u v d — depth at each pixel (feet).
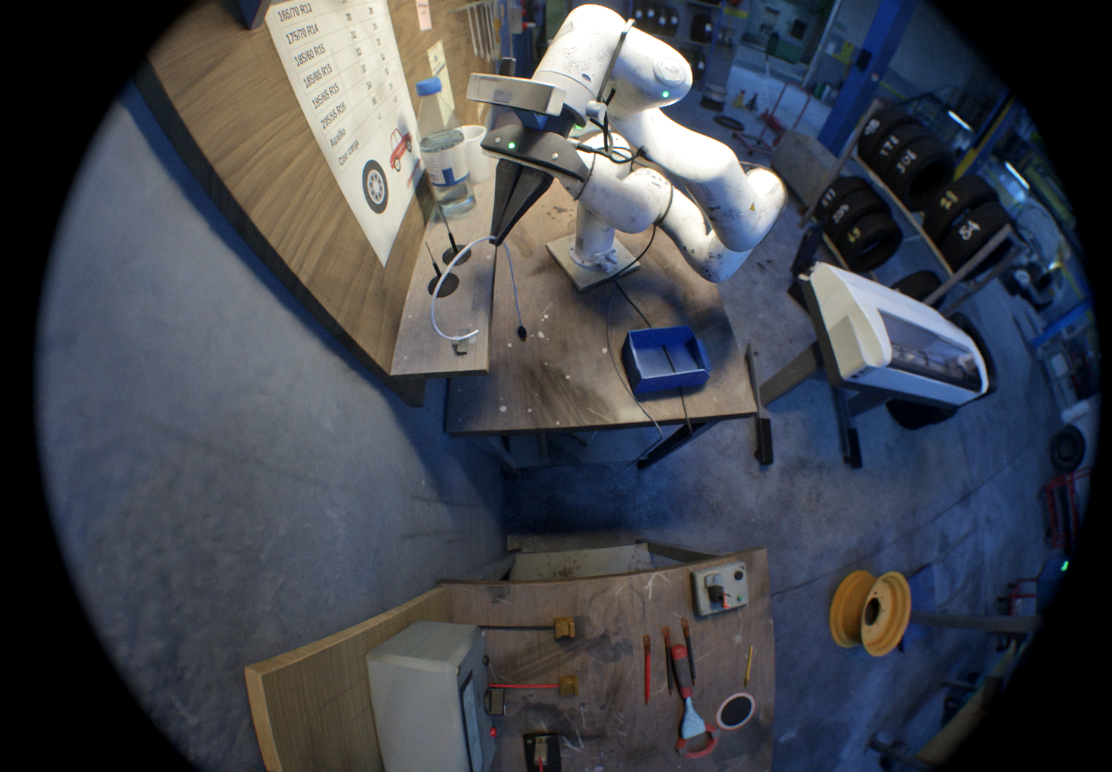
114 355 0.203
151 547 0.229
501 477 4.189
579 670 1.350
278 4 0.252
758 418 4.744
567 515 4.371
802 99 16.911
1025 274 7.557
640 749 1.114
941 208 3.037
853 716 2.567
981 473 4.358
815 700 2.892
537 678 1.324
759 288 6.301
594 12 0.625
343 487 0.909
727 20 9.693
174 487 0.312
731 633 1.415
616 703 1.259
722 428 4.951
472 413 2.023
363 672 0.660
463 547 2.181
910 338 2.558
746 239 1.314
